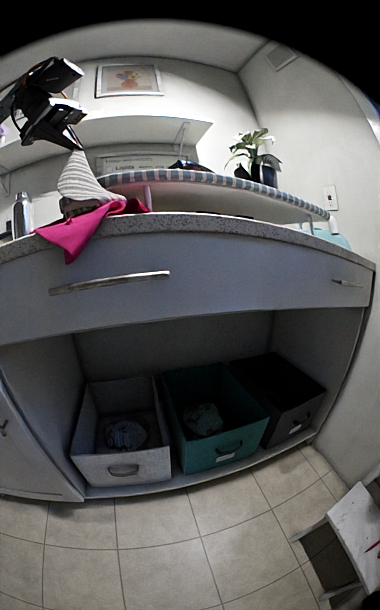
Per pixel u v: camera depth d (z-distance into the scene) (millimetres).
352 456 438
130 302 276
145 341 907
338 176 279
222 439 561
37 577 241
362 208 262
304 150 339
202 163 588
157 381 1014
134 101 365
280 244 266
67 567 322
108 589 264
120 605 205
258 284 293
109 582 293
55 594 195
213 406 917
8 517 453
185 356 976
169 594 252
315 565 184
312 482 524
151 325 878
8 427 340
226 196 317
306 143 301
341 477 465
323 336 625
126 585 287
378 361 366
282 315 884
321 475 533
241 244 260
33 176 496
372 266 306
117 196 225
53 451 443
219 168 604
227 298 297
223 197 325
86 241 205
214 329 938
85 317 274
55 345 615
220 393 980
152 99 365
